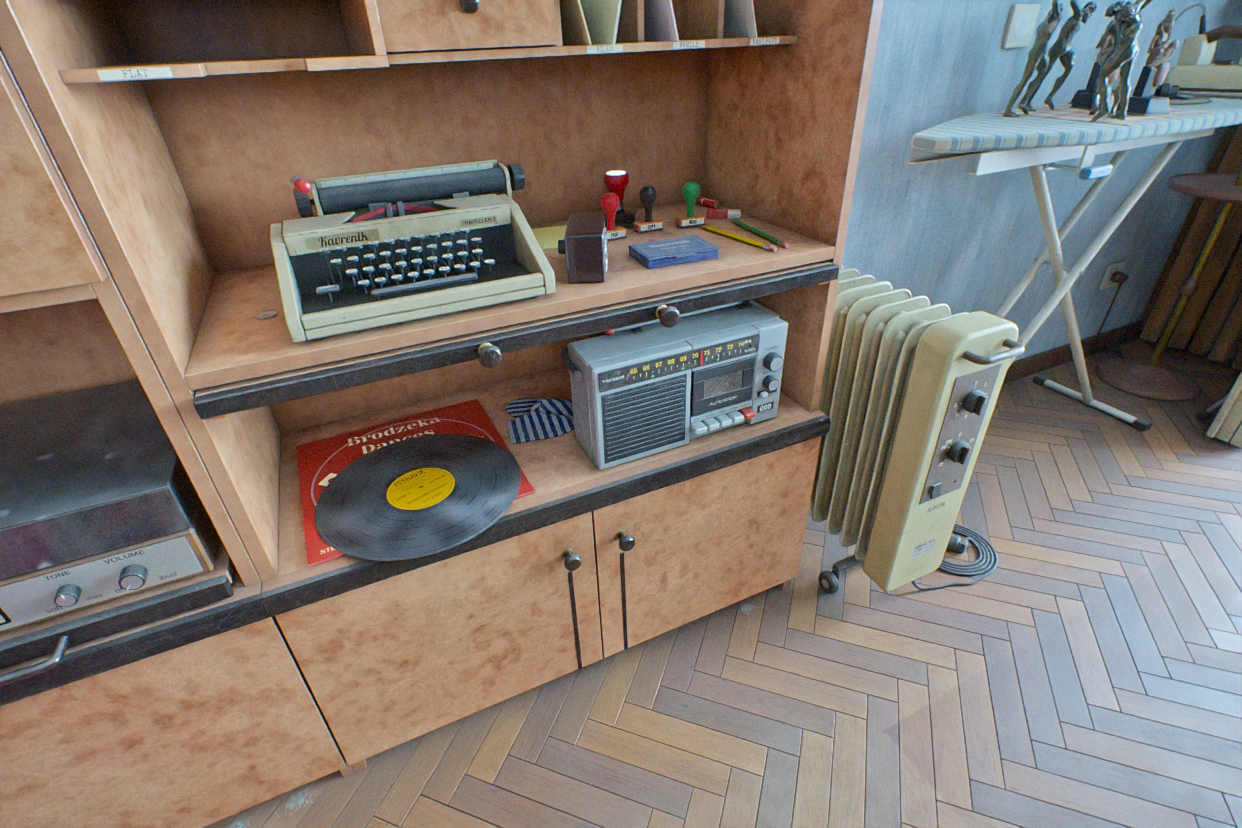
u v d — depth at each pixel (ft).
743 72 3.344
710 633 4.060
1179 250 6.960
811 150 3.031
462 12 2.280
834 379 4.018
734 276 2.867
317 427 3.600
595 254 2.641
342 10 2.659
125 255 1.856
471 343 2.407
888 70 4.248
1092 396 6.424
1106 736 3.390
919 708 3.566
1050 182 5.528
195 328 2.390
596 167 3.612
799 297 3.391
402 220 2.546
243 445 2.633
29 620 2.231
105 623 2.306
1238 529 4.708
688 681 3.765
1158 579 4.319
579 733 3.508
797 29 2.916
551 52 2.507
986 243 5.549
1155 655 3.807
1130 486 5.179
